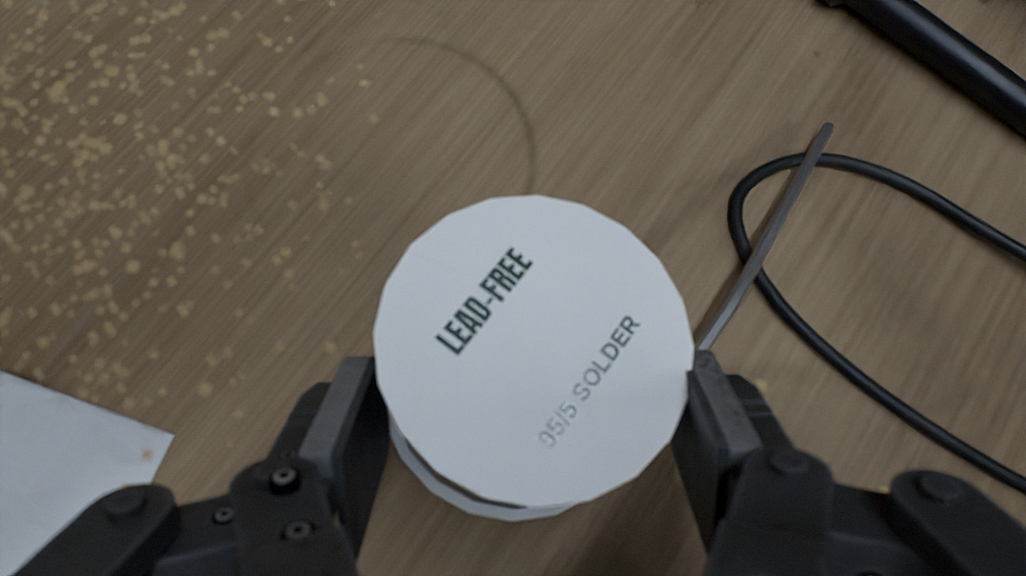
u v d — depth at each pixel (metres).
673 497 0.166
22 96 0.200
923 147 0.196
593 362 0.137
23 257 0.185
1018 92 0.189
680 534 0.164
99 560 0.094
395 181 0.192
